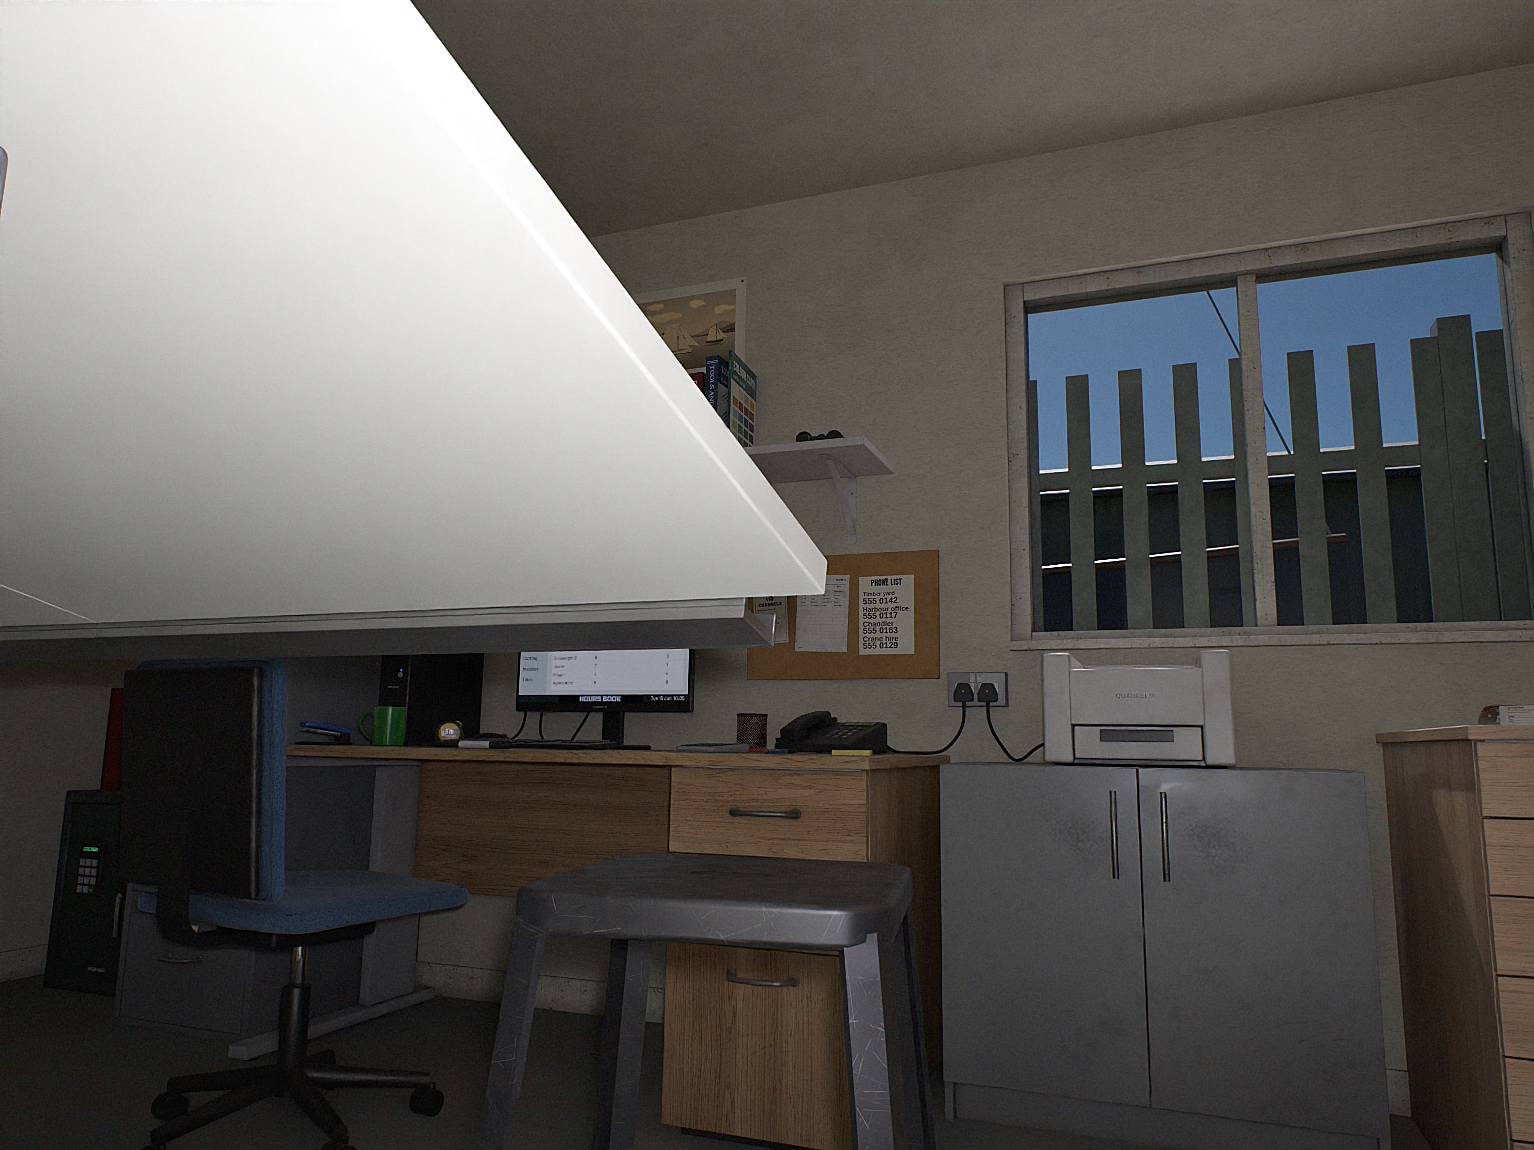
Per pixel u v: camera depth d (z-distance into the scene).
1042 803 2.134
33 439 0.517
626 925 0.705
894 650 2.745
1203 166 2.661
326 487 0.534
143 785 1.935
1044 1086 2.052
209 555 0.646
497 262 0.350
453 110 0.298
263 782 1.803
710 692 2.937
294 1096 1.950
